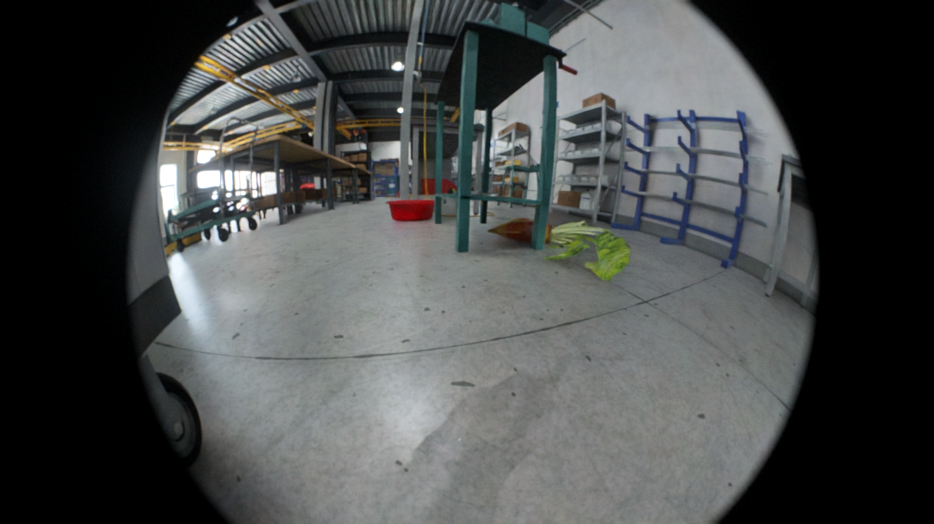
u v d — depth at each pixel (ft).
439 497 0.349
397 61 14.720
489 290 1.467
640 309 1.248
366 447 0.448
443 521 0.289
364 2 6.058
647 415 0.517
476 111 23.987
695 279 1.949
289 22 4.483
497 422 0.573
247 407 0.409
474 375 0.760
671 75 3.407
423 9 8.410
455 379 0.737
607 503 0.284
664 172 4.911
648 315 1.168
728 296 1.445
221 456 0.188
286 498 0.216
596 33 5.381
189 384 0.304
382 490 0.341
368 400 0.604
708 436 0.325
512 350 0.901
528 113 13.176
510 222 2.905
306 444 0.395
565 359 0.841
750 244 2.664
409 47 3.826
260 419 0.397
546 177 2.263
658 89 4.249
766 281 2.058
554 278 1.735
